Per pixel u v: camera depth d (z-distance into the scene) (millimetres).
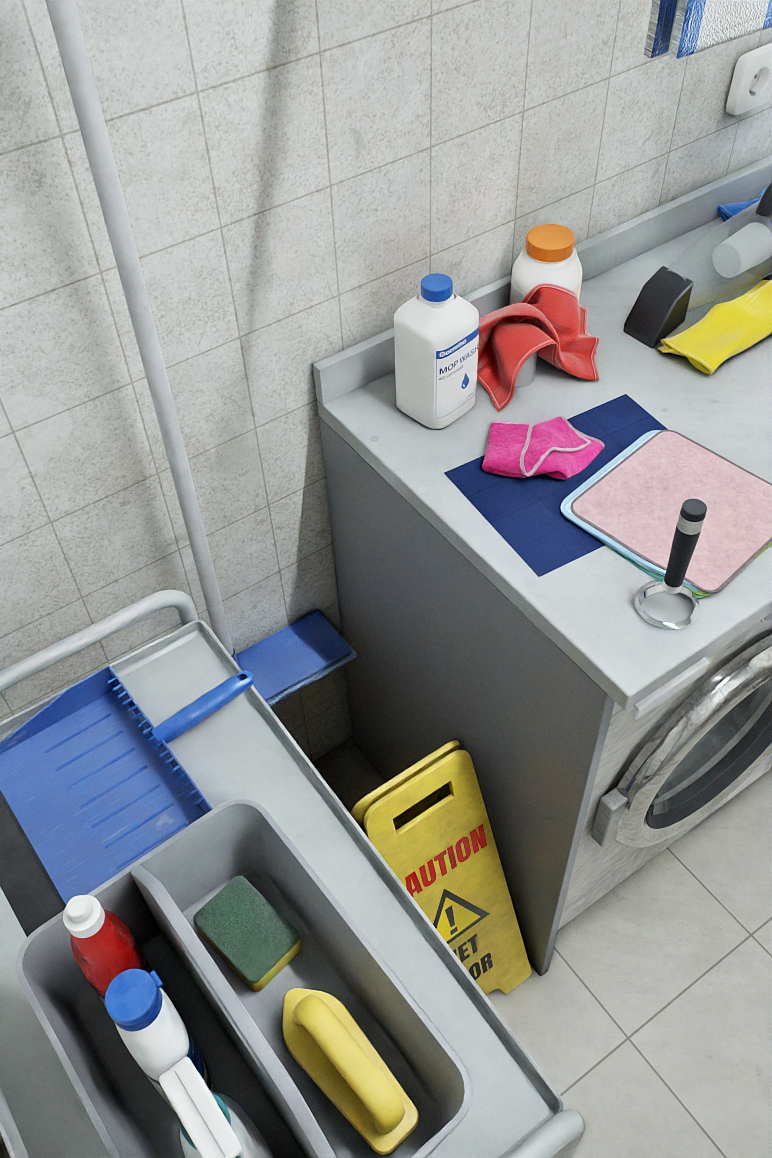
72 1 855
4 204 1004
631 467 1287
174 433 1208
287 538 1579
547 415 1374
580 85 1352
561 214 1486
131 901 983
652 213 1582
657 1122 1633
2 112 952
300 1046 925
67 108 983
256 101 1093
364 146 1209
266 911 1012
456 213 1363
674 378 1415
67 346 1142
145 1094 939
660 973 1782
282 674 1645
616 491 1260
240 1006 784
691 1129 1626
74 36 869
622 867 1809
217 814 995
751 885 1880
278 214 1197
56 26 863
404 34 1149
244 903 1018
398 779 1378
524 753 1382
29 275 1064
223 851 1035
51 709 1183
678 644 1118
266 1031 970
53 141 994
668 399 1387
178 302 1191
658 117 1480
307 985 996
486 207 1389
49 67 951
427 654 1514
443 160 1293
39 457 1213
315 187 1204
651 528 1218
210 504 1432
